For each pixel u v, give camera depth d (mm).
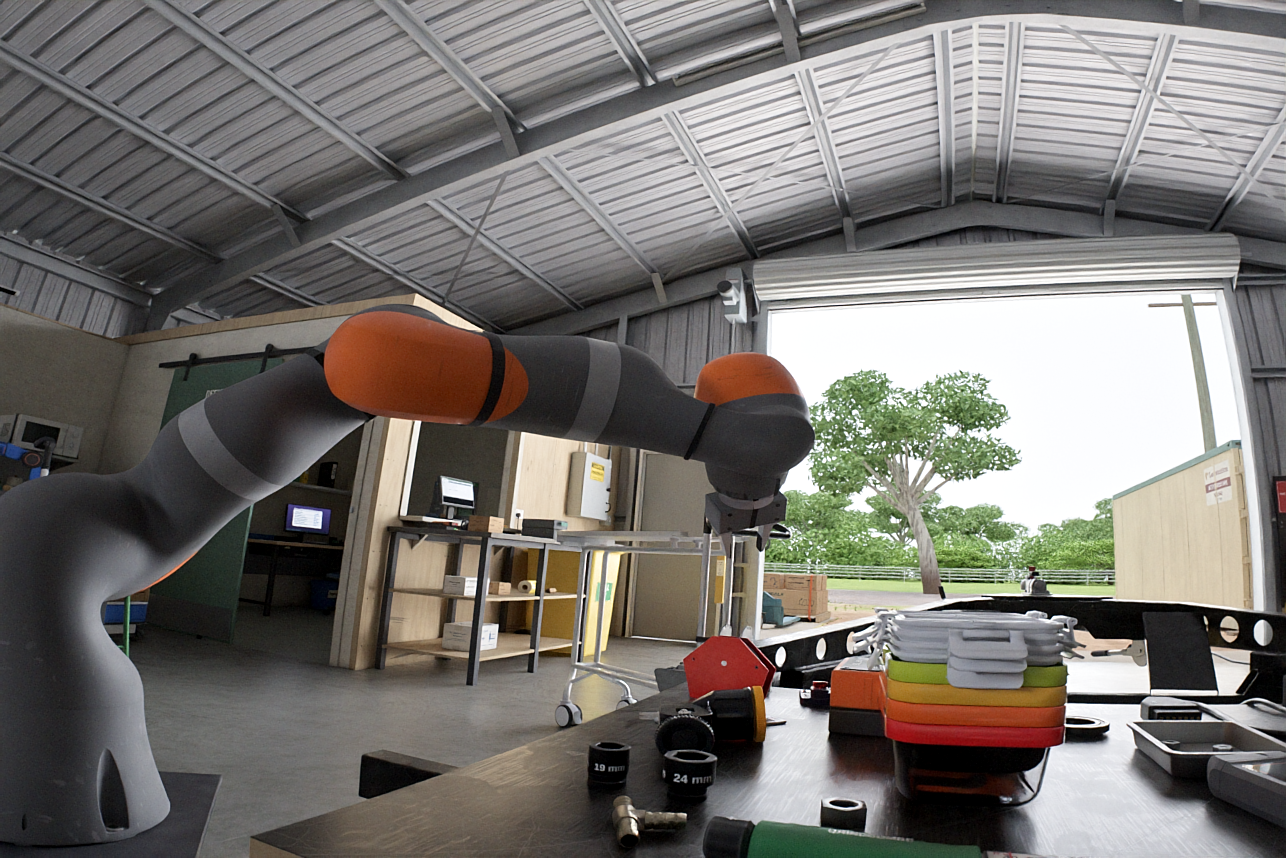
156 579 719
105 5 2854
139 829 586
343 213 4853
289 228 4842
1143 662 2162
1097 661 4959
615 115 4215
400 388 626
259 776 1690
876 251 5906
